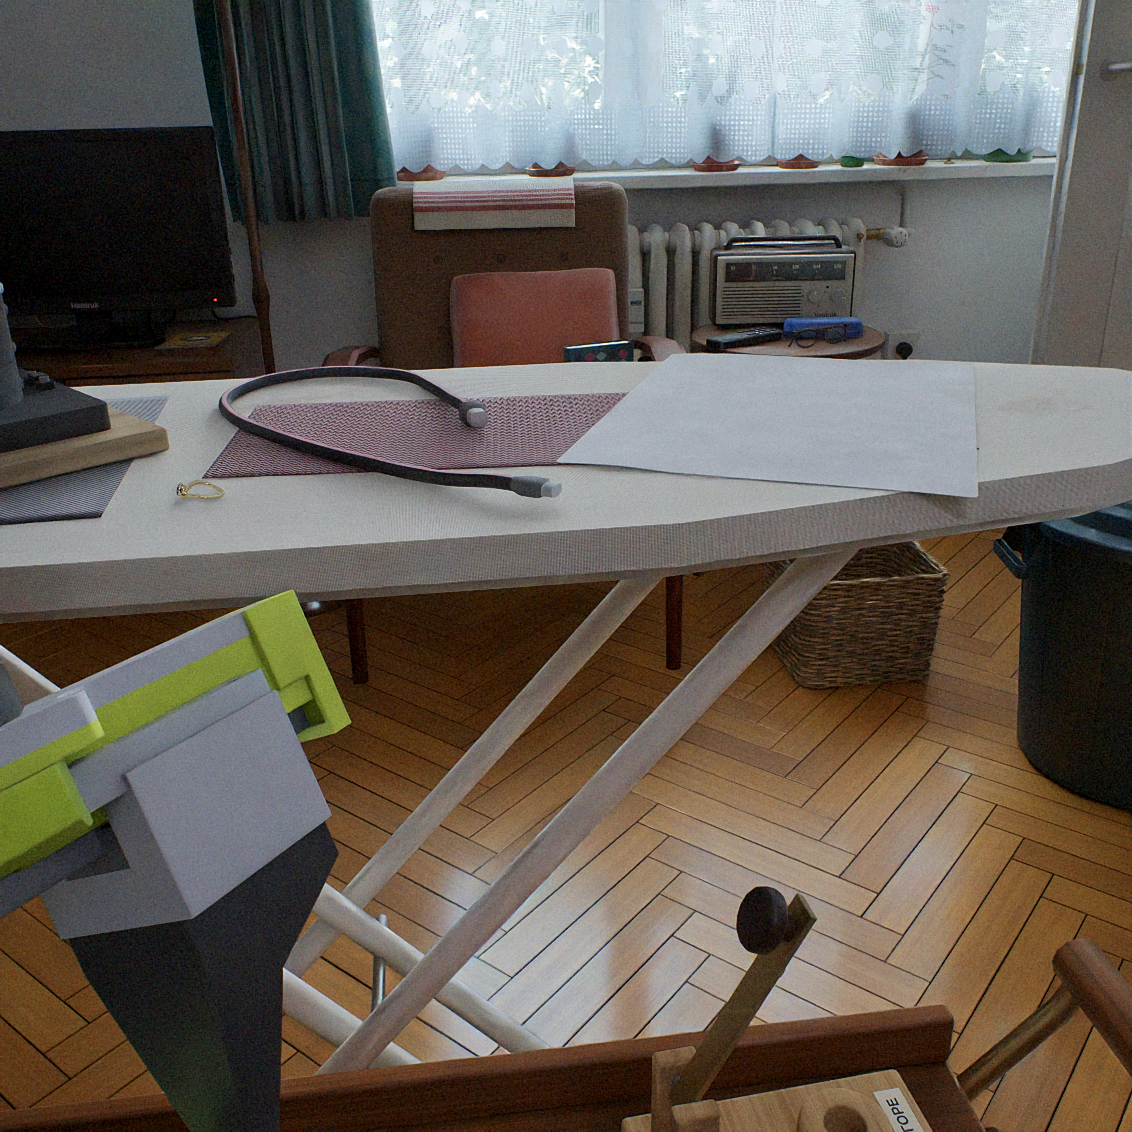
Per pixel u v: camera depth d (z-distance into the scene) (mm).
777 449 623
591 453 622
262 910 207
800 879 1596
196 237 2370
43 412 619
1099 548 1566
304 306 2711
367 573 515
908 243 2836
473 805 1778
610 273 2311
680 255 2637
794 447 625
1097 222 2474
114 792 189
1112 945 1462
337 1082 508
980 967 1431
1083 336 2572
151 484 593
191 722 205
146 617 2445
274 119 2280
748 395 732
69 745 172
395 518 539
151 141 2289
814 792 1792
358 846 1687
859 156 2590
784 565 2091
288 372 793
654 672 2168
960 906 1537
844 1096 469
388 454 631
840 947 1469
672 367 811
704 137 2543
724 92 2516
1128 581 1572
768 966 413
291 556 507
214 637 226
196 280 2403
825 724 1979
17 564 495
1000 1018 1353
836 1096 469
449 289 2342
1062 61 2549
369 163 2379
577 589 2536
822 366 804
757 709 2032
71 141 2271
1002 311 2935
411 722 2015
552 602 2472
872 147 2563
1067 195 2439
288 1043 1342
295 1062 1314
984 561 2631
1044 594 1710
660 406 711
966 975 1419
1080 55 2354
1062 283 2515
